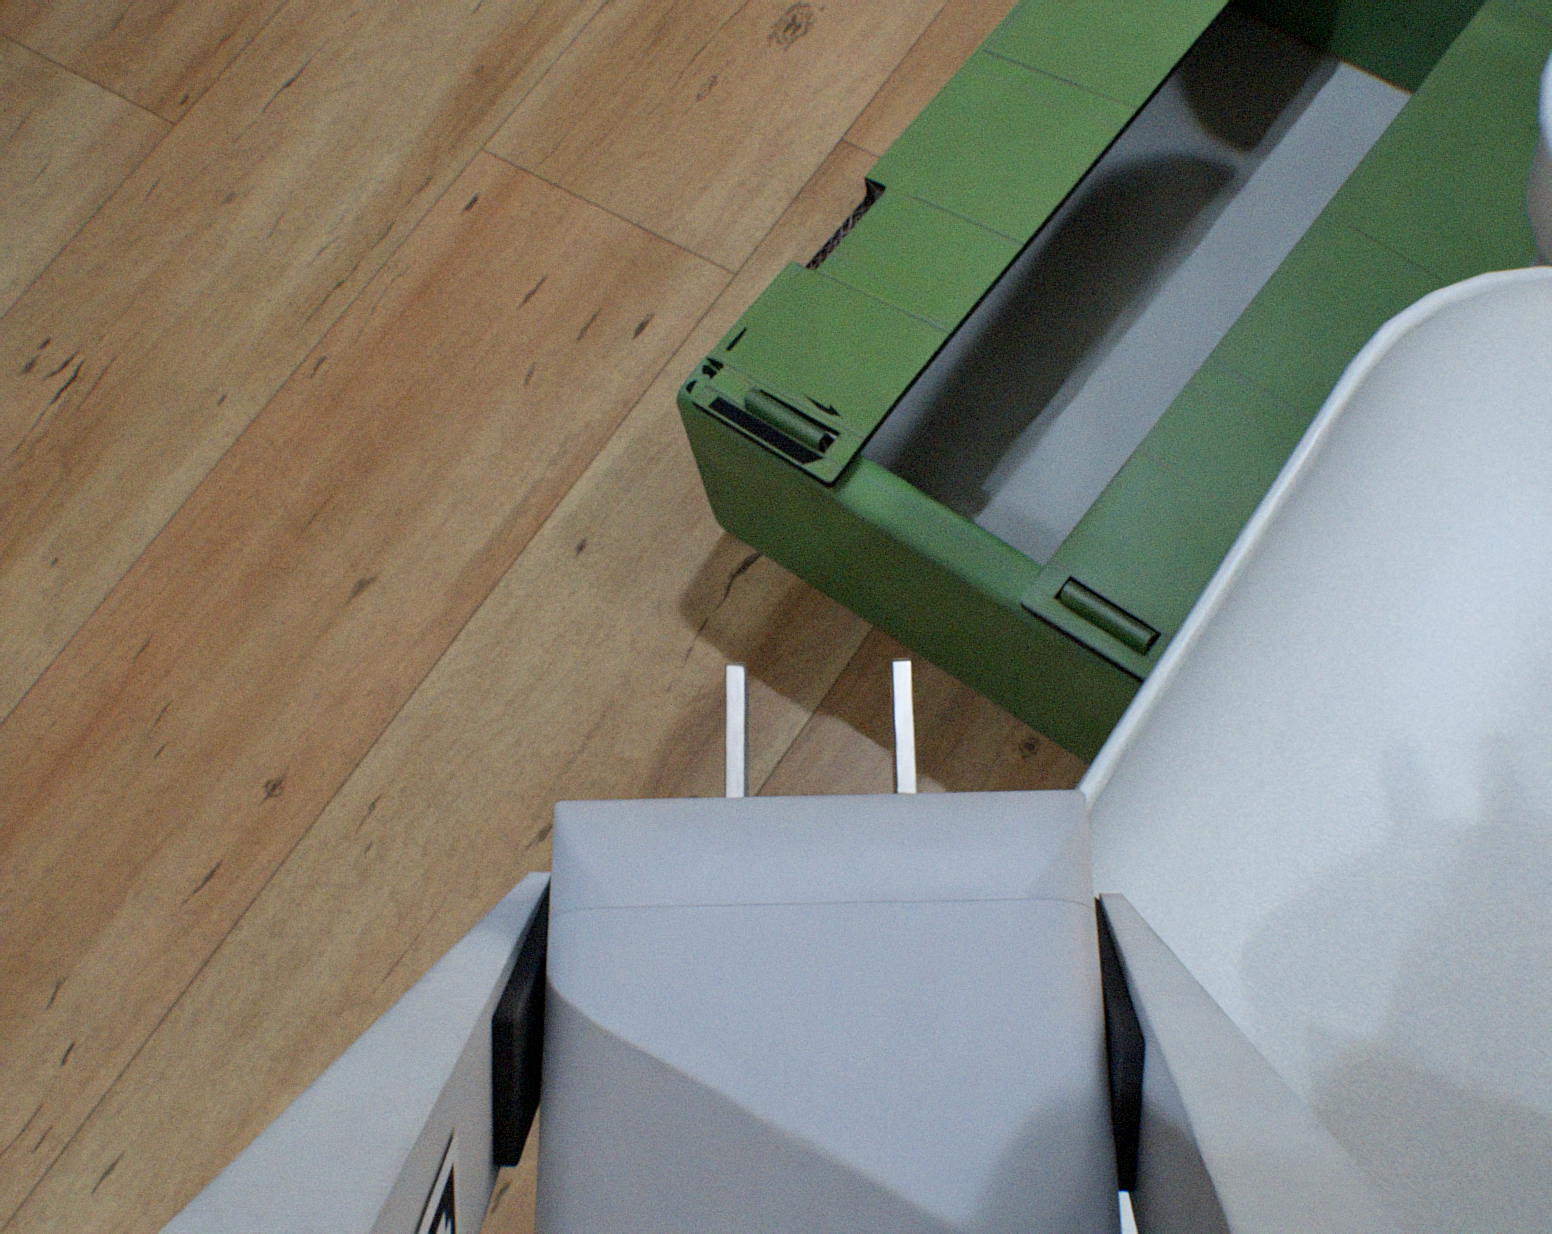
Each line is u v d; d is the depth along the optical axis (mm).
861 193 1198
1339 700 376
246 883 1068
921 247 990
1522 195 964
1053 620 899
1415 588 383
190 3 1338
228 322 1223
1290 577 394
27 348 1236
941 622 993
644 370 1167
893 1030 158
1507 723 367
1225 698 384
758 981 161
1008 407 1117
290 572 1144
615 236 1210
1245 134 1171
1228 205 1152
